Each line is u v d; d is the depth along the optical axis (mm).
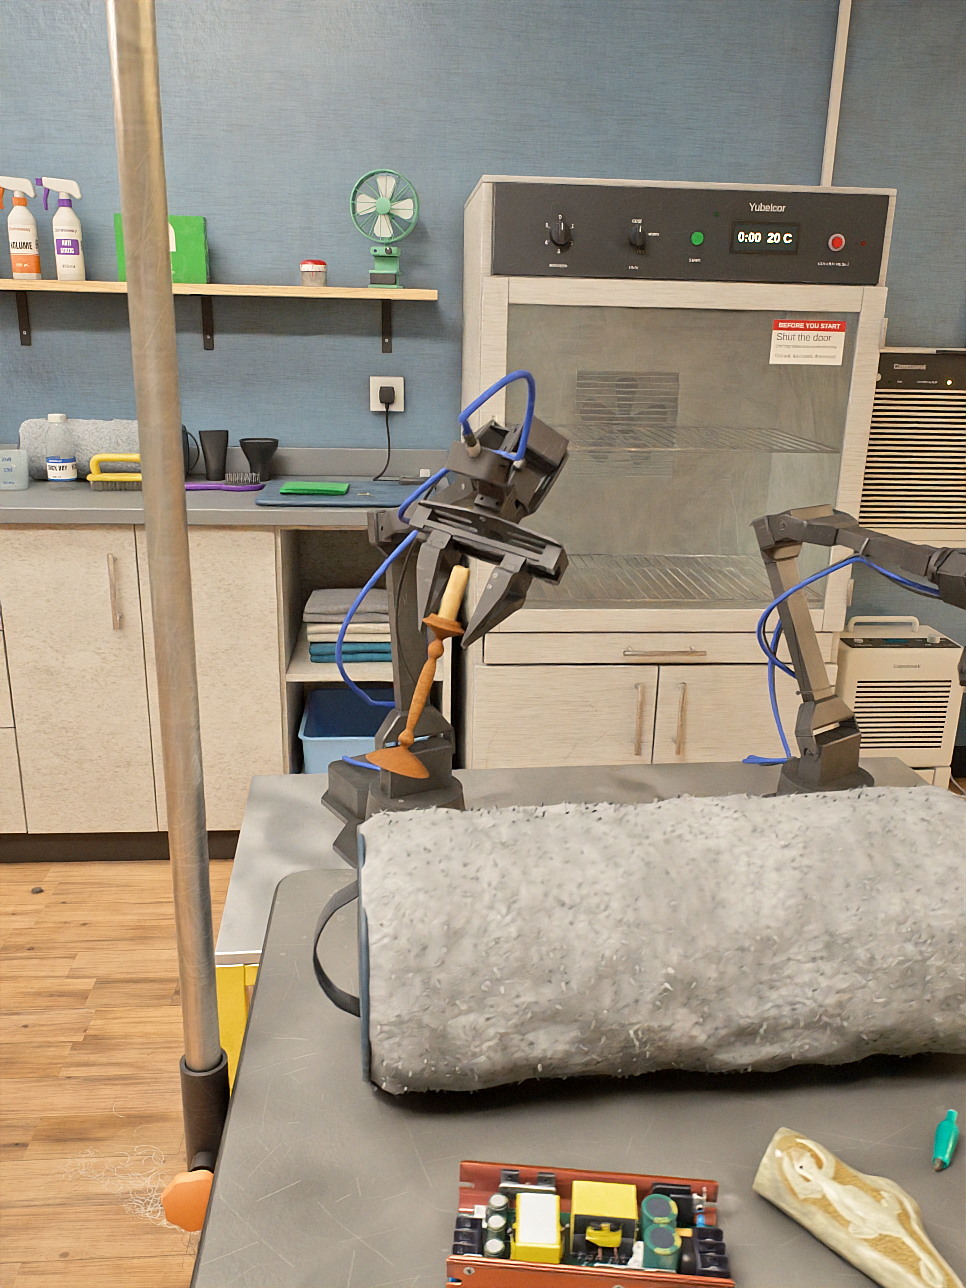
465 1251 611
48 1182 1635
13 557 2290
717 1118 743
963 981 718
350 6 2438
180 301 2601
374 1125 729
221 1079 765
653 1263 596
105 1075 1864
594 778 1629
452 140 2540
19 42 2409
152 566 650
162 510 637
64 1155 1687
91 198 2517
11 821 2473
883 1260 605
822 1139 726
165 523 640
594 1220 614
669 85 2541
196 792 699
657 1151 712
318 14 2438
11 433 2664
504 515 959
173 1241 1537
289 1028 825
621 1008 688
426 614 965
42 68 2428
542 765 2381
